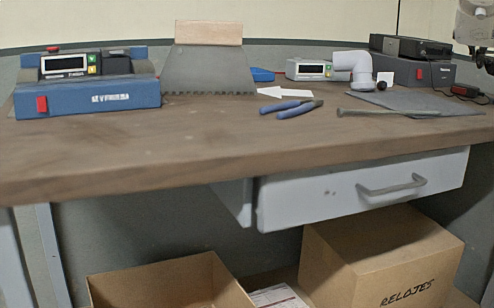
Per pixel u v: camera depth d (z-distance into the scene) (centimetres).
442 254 106.2
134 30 96.1
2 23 81.4
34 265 104.1
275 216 58.8
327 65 104.8
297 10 112.7
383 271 98.5
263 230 58.7
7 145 49.8
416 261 102.4
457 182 76.1
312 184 59.7
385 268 98.4
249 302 92.0
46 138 53.3
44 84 64.7
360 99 86.7
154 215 115.4
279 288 123.1
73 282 111.0
